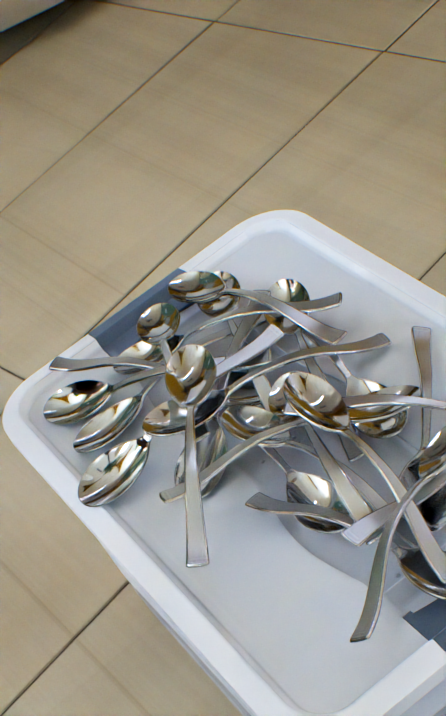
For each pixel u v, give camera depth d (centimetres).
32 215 158.6
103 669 108.3
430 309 85.8
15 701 109.8
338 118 148.1
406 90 146.8
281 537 79.0
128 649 108.7
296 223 97.0
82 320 141.0
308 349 83.9
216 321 89.7
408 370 84.1
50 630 113.3
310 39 161.6
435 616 70.9
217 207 145.6
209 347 93.2
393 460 80.1
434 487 74.5
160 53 173.3
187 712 102.4
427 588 70.5
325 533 76.8
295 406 78.6
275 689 71.0
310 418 78.0
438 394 81.8
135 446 85.8
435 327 85.6
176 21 177.5
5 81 184.5
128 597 112.5
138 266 143.7
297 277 94.2
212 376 83.5
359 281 91.4
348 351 84.5
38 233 155.5
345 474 74.9
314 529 77.2
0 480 128.7
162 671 105.9
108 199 154.7
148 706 104.1
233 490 83.1
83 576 116.1
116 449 86.1
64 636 112.3
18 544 121.8
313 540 78.2
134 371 92.5
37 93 178.6
